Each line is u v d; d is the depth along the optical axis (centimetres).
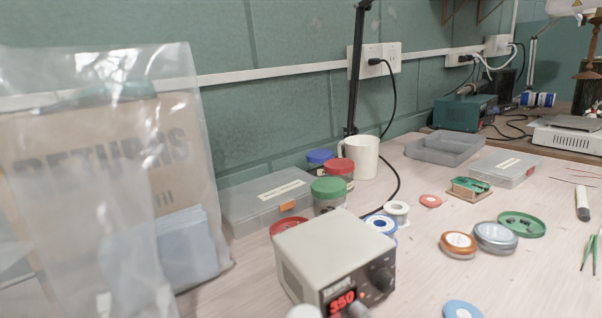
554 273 34.0
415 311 30.7
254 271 38.4
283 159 68.0
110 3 42.6
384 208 45.5
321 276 26.8
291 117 66.8
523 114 101.2
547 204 47.8
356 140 66.1
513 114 104.9
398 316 30.3
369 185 59.8
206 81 52.4
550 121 70.7
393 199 53.5
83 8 40.9
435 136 83.2
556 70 122.9
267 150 64.7
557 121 70.3
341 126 77.3
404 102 92.4
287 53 62.5
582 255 36.4
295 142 69.1
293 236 33.1
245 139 60.8
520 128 88.3
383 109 86.7
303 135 70.2
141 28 45.6
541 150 70.3
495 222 41.1
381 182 60.7
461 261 37.1
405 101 92.6
